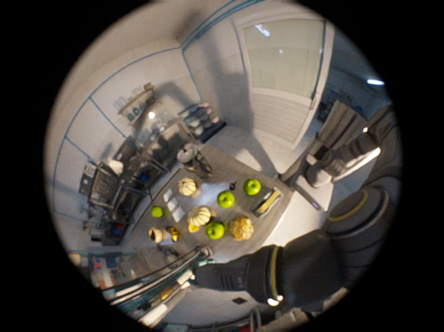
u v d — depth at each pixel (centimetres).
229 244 24.8
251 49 32.9
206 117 171.8
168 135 176.5
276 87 66.4
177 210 38.0
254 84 82.8
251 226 26.7
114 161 81.5
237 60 57.2
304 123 72.7
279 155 126.4
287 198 29.3
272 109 97.4
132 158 97.7
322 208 18.8
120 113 53.8
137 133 110.8
